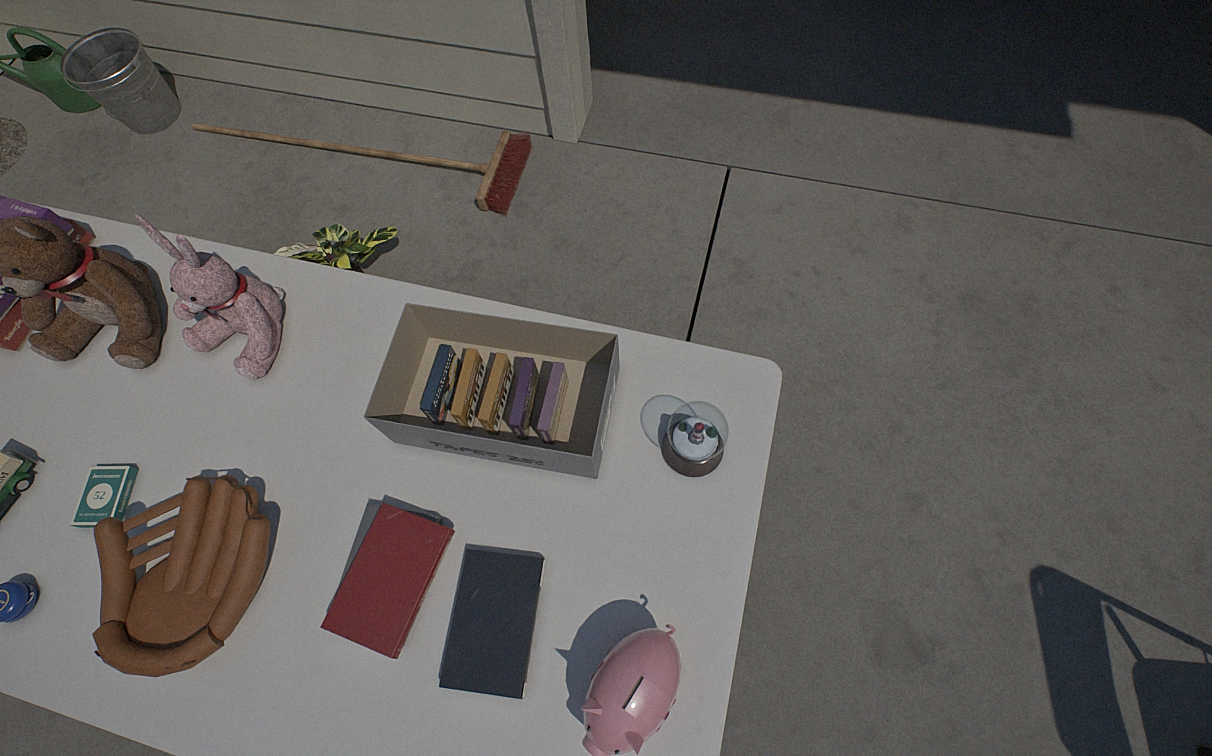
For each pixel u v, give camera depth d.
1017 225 1.914
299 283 1.071
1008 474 1.603
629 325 1.843
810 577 1.526
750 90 2.207
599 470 0.906
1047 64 2.182
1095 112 2.081
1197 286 1.795
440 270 1.960
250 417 0.971
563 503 0.889
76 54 2.126
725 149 2.101
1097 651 1.427
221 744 0.786
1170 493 1.562
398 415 0.940
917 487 1.602
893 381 1.725
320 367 1.001
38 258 0.862
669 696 0.697
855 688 1.422
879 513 1.580
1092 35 2.228
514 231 2.008
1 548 0.906
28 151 2.275
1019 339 1.757
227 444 0.954
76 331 1.010
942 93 2.152
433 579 0.828
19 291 0.875
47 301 0.981
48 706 0.815
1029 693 1.400
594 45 2.345
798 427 1.685
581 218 2.015
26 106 2.375
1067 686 1.402
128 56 2.219
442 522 0.887
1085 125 2.061
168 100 2.246
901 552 1.539
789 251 1.920
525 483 0.904
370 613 0.799
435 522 0.866
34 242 0.858
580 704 0.782
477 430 0.938
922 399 1.699
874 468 1.628
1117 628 1.444
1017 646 1.440
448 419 0.948
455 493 0.903
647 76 2.263
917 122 2.105
